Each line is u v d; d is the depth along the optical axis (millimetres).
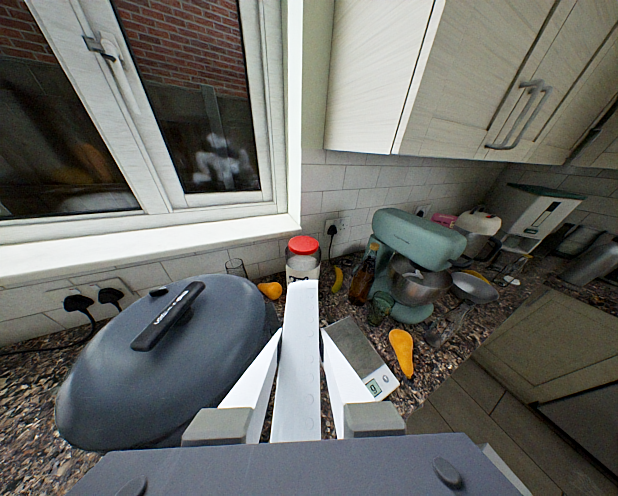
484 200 1424
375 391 395
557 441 944
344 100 419
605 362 764
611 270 843
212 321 282
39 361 419
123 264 469
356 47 355
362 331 541
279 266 749
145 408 192
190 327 270
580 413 848
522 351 1010
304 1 366
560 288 818
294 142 560
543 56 361
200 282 314
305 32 392
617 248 711
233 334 268
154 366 223
